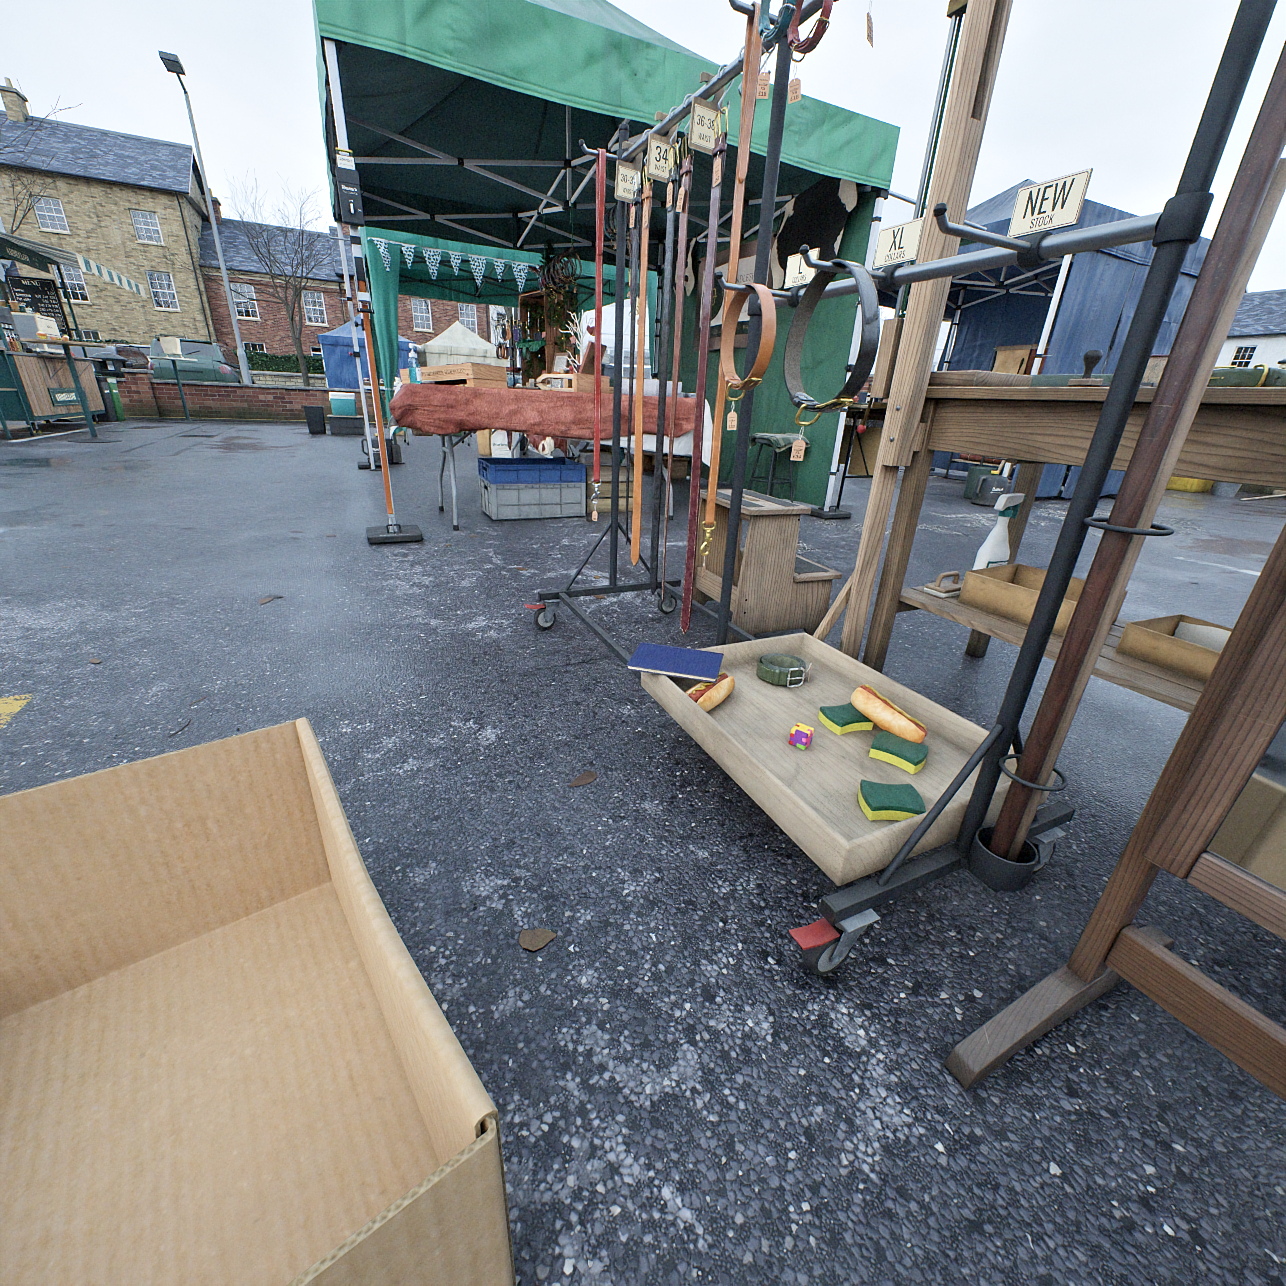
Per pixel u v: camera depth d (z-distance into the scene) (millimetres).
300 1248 511
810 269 961
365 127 3774
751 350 1117
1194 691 1076
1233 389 877
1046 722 688
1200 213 522
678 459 5710
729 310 1004
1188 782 556
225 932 801
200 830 746
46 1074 629
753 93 946
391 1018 580
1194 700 1041
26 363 6979
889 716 1061
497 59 2420
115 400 9557
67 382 7935
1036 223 647
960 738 1069
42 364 7346
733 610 1822
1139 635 1208
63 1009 694
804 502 4392
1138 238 565
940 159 1173
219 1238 515
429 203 4856
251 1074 638
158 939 759
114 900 711
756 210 4474
